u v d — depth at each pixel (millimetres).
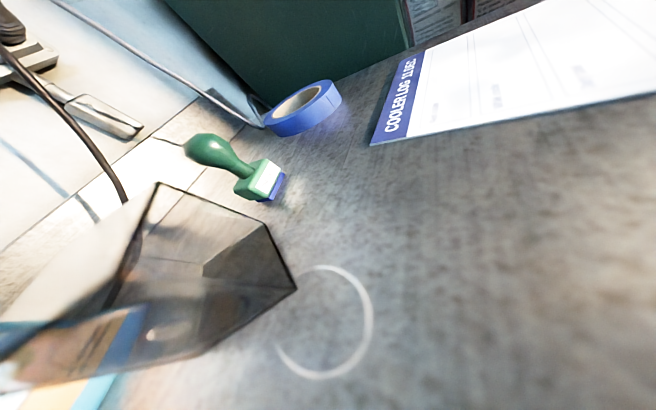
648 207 64
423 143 131
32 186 214
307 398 74
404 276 85
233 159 147
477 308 68
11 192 204
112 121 247
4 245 198
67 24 242
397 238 97
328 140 197
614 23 115
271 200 174
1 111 202
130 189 261
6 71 190
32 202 213
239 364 95
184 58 348
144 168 275
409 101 167
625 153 75
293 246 128
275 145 258
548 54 125
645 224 62
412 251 90
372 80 241
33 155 216
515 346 59
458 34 209
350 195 132
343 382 72
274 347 92
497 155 100
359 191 131
